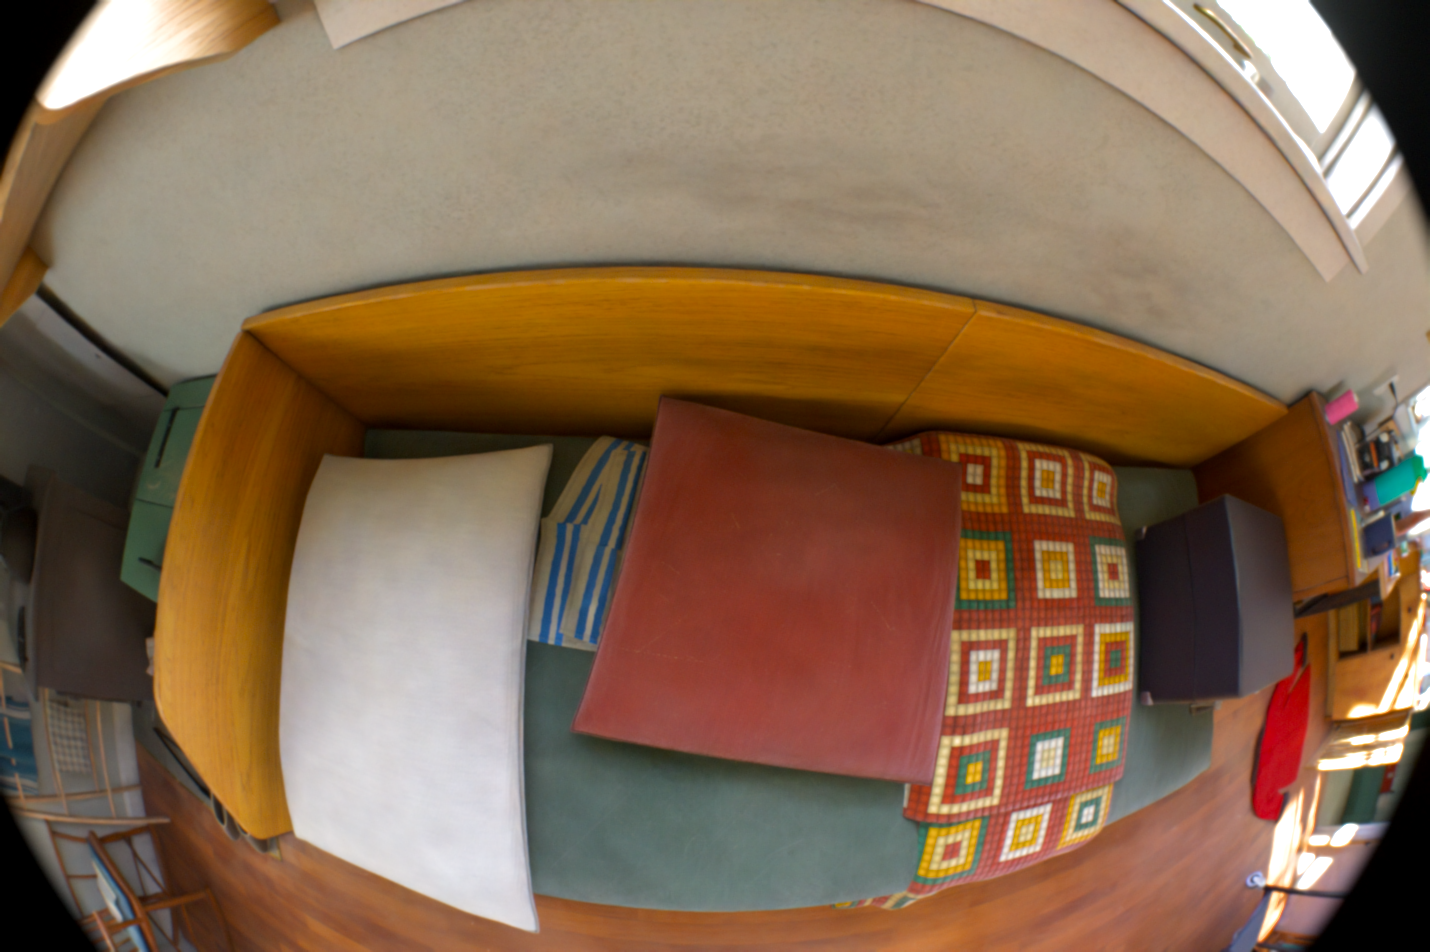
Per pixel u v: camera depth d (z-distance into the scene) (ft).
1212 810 2.031
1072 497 1.870
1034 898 2.119
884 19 0.576
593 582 1.782
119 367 1.314
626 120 0.877
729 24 0.638
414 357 1.646
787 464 1.590
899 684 1.336
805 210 1.128
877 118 0.821
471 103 0.777
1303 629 2.608
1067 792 1.380
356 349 1.556
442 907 2.156
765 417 2.111
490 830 1.178
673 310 1.416
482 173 0.988
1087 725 1.489
